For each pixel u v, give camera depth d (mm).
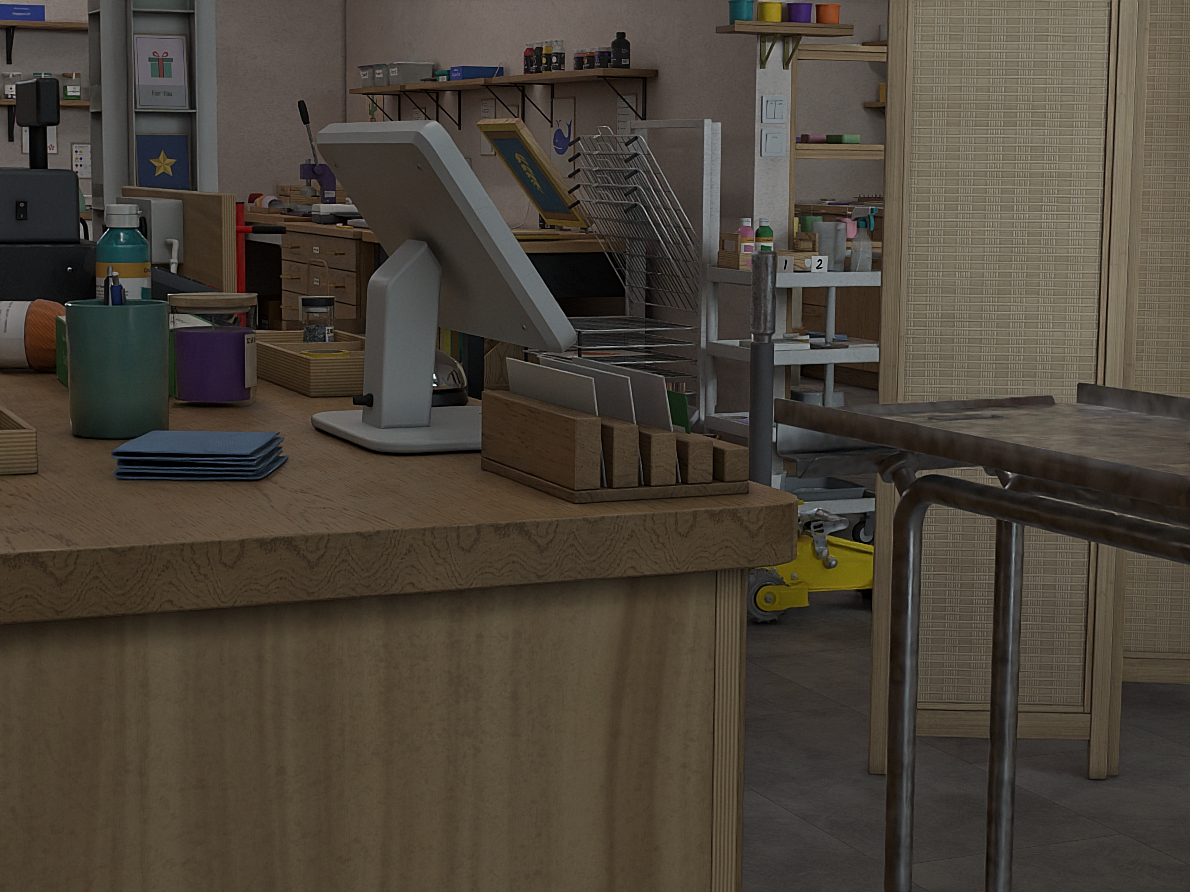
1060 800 3882
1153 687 4723
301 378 1945
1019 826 3728
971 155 3885
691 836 1383
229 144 10079
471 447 1570
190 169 4459
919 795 3905
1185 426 1867
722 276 6374
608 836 1359
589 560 1308
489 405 1475
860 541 6399
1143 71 3871
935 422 1880
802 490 6600
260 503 1338
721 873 1395
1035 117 3870
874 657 4004
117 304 1615
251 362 1845
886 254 3908
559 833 1345
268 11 10076
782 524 1362
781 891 3387
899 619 1909
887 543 3976
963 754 4177
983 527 3971
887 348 3929
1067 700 4004
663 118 7108
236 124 10081
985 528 3971
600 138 7579
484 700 1314
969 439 1640
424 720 1300
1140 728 4380
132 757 1231
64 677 1209
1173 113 4307
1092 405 2018
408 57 9417
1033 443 1746
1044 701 4007
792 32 6399
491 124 7337
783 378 6672
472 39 8691
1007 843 1988
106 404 1621
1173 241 4339
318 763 1276
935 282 3917
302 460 1528
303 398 1915
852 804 3847
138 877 1241
